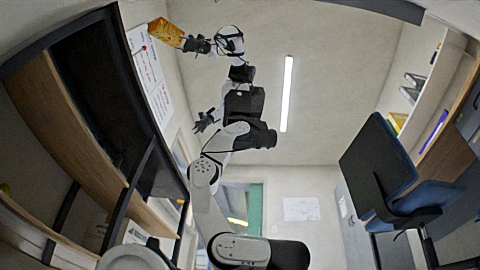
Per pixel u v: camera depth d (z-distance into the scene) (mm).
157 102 1748
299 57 2129
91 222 795
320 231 2782
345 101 2572
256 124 1108
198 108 2687
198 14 1712
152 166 1233
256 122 1119
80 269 697
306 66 2214
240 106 1129
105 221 813
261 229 2931
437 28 1152
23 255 319
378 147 835
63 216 633
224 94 1177
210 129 2993
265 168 3591
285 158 3502
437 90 1246
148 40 1410
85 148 562
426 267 1342
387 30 1747
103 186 773
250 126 1096
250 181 3455
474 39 779
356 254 2160
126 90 740
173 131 2190
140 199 858
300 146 3269
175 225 2184
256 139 1072
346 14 1686
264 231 2783
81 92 749
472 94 544
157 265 356
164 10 1564
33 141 495
